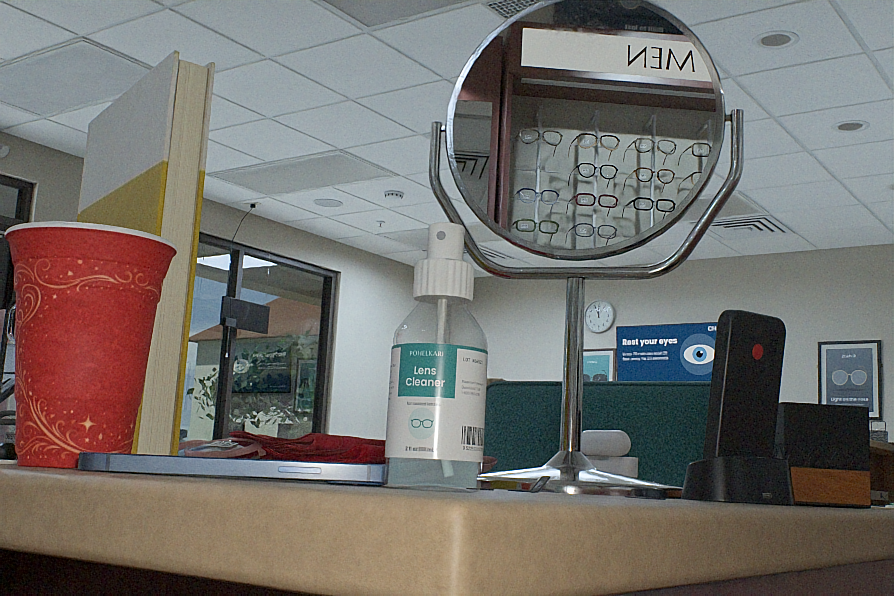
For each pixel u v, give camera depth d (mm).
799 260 8198
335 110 5595
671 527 369
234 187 7244
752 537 436
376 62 4914
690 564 381
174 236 589
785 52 4554
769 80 4870
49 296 468
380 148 6202
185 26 4629
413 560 270
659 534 360
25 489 373
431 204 7405
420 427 390
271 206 7710
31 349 469
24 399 469
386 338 9249
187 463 417
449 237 415
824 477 715
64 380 464
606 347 9048
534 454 1575
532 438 1586
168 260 504
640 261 8875
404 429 393
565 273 785
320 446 722
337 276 8817
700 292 8633
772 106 5191
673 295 8769
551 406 1590
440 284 407
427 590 266
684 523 379
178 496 326
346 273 8854
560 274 786
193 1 4377
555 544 301
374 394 9065
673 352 8586
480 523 270
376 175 6750
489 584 272
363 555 279
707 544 396
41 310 468
